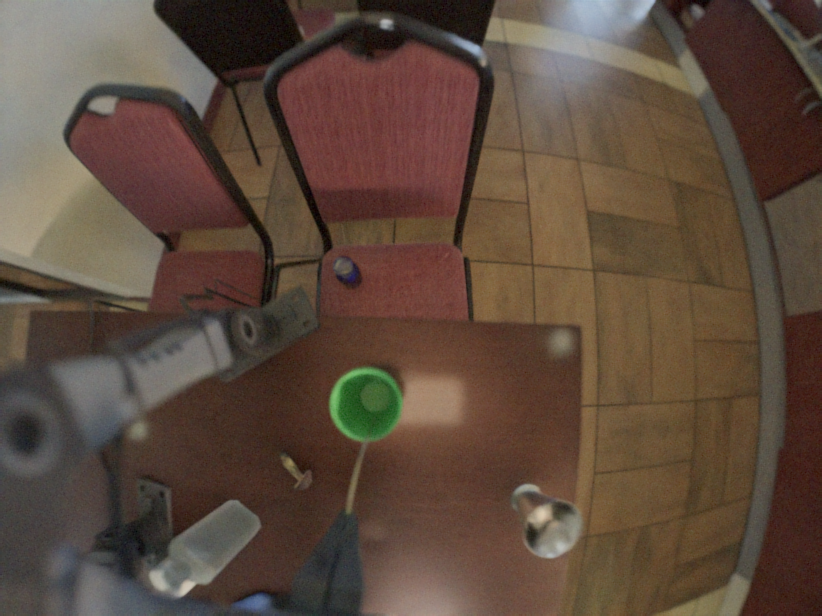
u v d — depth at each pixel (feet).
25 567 0.165
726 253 4.201
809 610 1.434
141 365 0.575
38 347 1.441
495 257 4.098
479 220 4.163
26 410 0.261
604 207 4.232
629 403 3.870
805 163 2.504
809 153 2.367
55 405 0.317
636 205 4.255
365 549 1.350
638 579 3.519
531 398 1.452
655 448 3.789
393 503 1.383
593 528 3.647
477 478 1.402
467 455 1.416
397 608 1.307
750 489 3.671
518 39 4.703
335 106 1.394
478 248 4.111
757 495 3.533
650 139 4.452
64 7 1.035
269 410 1.430
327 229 2.516
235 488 1.376
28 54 0.967
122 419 0.484
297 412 1.431
